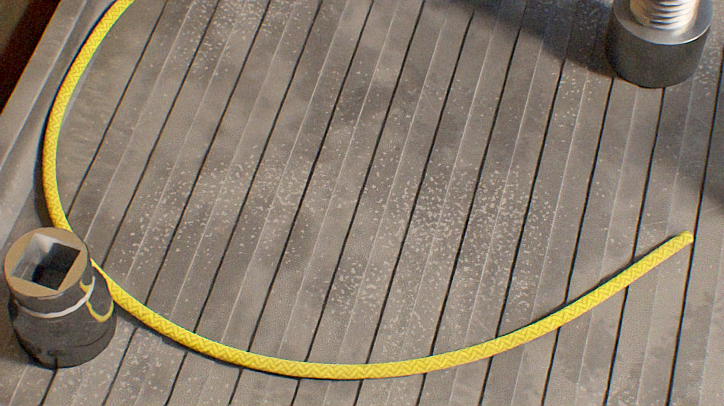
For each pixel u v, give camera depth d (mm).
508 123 435
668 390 384
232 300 399
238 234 412
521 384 385
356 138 433
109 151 429
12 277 365
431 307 399
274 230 414
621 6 435
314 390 383
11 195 419
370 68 448
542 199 419
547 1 464
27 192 421
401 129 434
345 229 414
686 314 397
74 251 372
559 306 399
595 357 390
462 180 424
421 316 397
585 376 387
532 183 423
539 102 441
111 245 411
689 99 441
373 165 426
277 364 383
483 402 381
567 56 451
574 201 420
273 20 459
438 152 429
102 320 380
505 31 458
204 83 444
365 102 441
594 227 413
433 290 402
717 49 454
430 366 383
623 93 442
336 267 406
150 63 449
